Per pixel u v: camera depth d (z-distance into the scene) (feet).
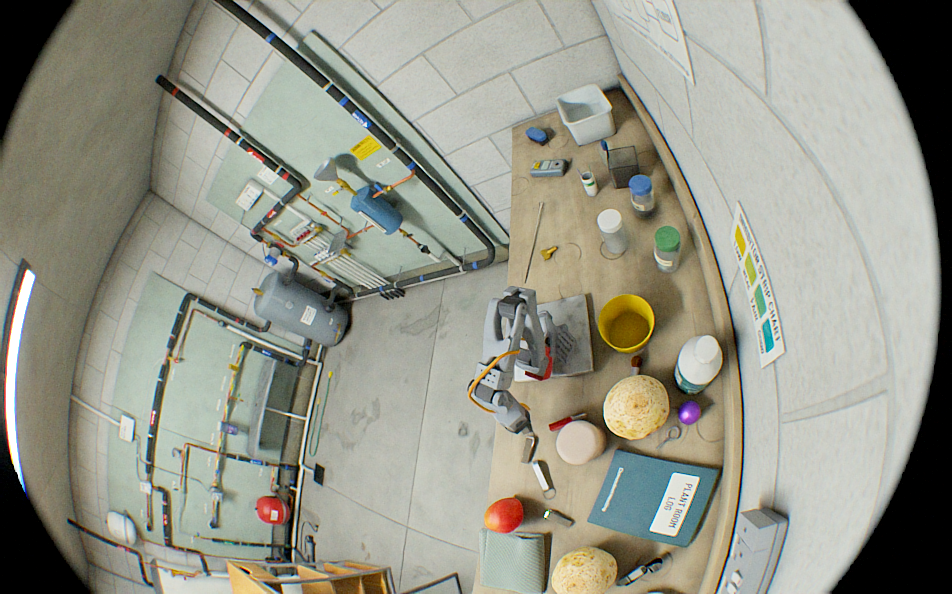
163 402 4.776
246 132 3.808
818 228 0.339
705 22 0.466
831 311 0.311
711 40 0.506
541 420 1.876
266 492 6.455
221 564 4.070
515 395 2.076
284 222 6.123
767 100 0.391
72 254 1.903
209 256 6.767
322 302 8.278
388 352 7.540
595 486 1.453
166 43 1.718
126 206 3.919
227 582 3.261
